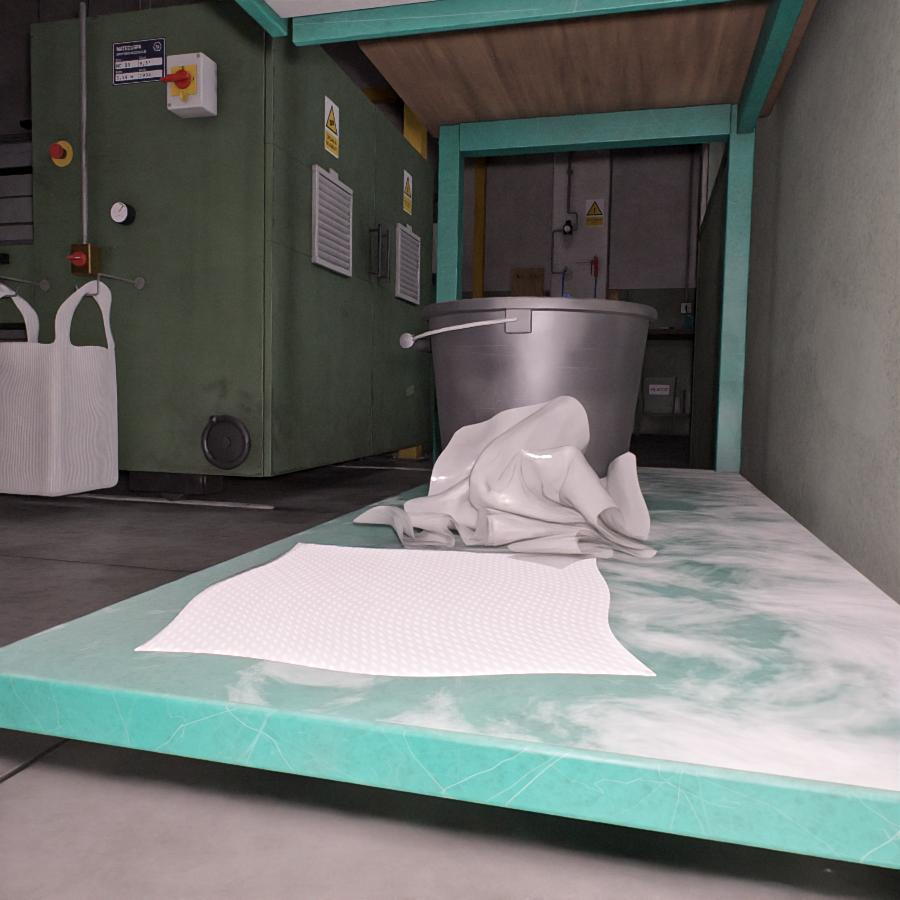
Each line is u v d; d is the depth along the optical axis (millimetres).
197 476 2100
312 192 2117
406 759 280
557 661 351
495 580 503
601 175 5328
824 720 294
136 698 308
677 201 6672
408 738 279
